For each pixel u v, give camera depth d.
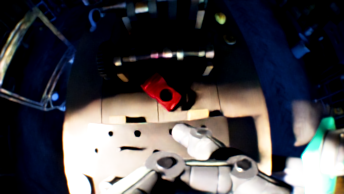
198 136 0.087
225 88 0.302
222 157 0.060
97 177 0.163
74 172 0.219
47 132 1.011
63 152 0.952
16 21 1.127
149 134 0.188
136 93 0.303
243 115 0.280
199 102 0.293
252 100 0.290
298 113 1.010
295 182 0.286
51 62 1.318
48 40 1.493
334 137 0.122
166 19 0.378
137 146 0.182
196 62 0.325
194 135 0.089
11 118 1.037
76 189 0.202
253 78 0.309
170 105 0.253
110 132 0.199
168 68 0.321
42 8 1.464
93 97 0.303
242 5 1.562
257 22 1.439
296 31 1.460
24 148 0.900
